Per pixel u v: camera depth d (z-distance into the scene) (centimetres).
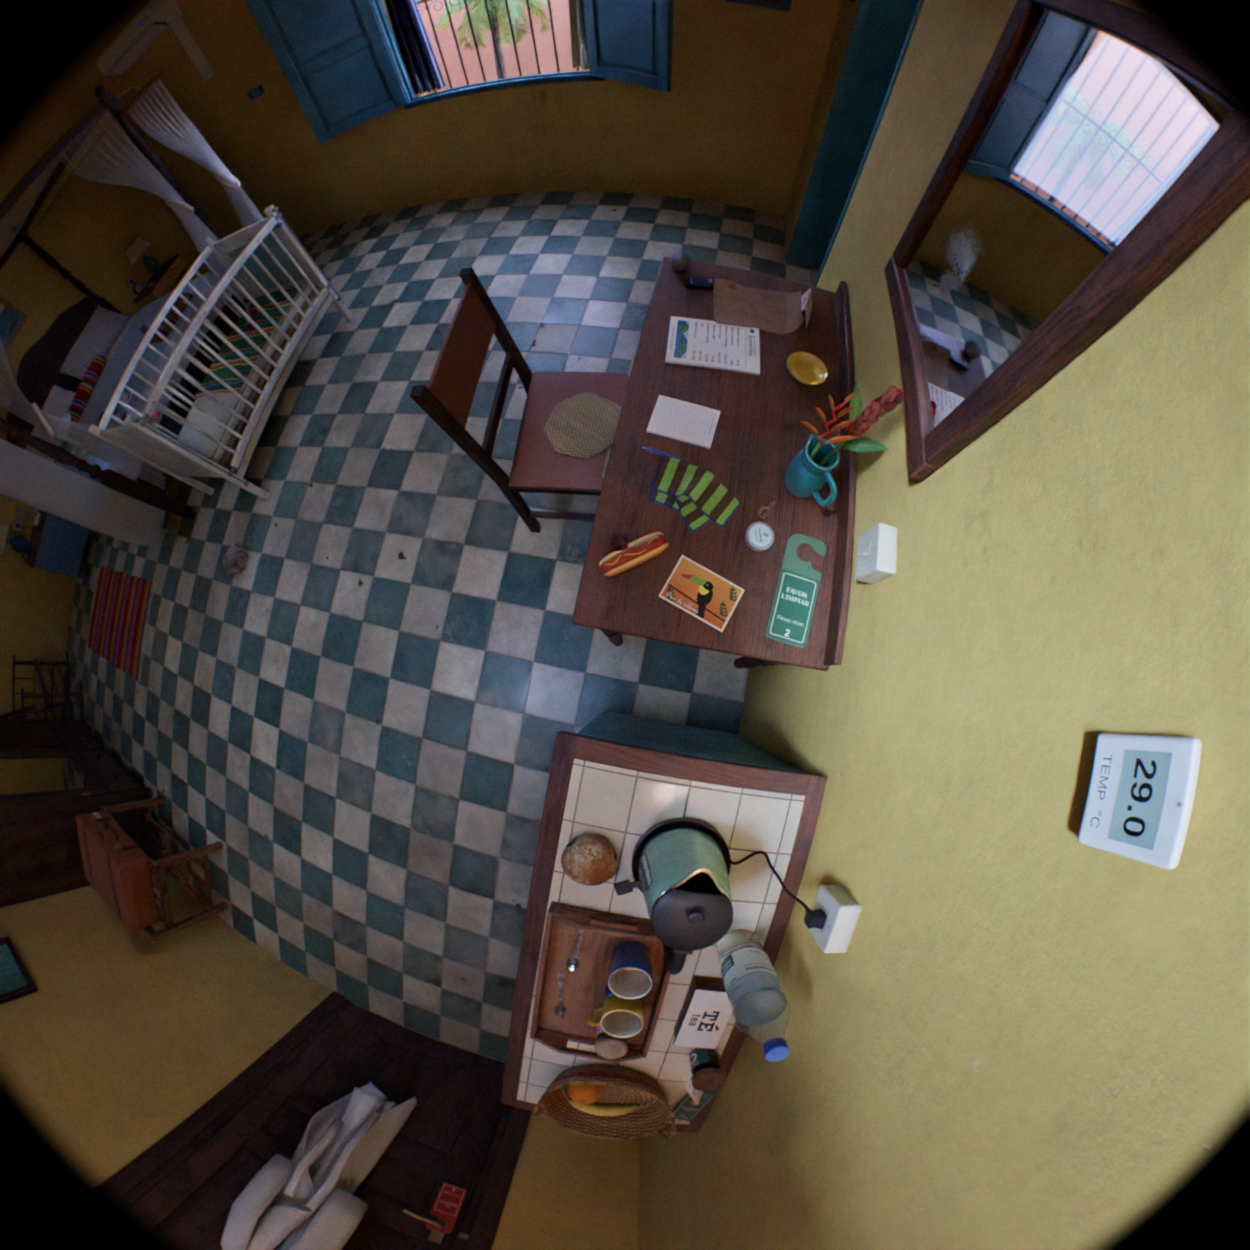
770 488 93.3
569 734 78.7
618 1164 83.2
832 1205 17.2
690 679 162.6
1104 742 20.7
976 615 43.7
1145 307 14.6
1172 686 15.9
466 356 95.6
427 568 170.8
